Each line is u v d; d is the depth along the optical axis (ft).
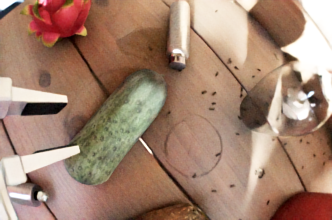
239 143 0.676
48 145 0.573
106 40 0.689
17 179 0.188
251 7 0.808
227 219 0.604
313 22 0.550
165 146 0.635
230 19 0.815
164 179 0.611
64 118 0.603
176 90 0.684
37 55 0.635
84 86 0.639
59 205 0.530
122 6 0.739
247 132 0.691
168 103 0.669
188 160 0.635
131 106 0.482
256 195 0.640
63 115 0.605
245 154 0.670
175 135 0.648
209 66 0.727
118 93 0.499
